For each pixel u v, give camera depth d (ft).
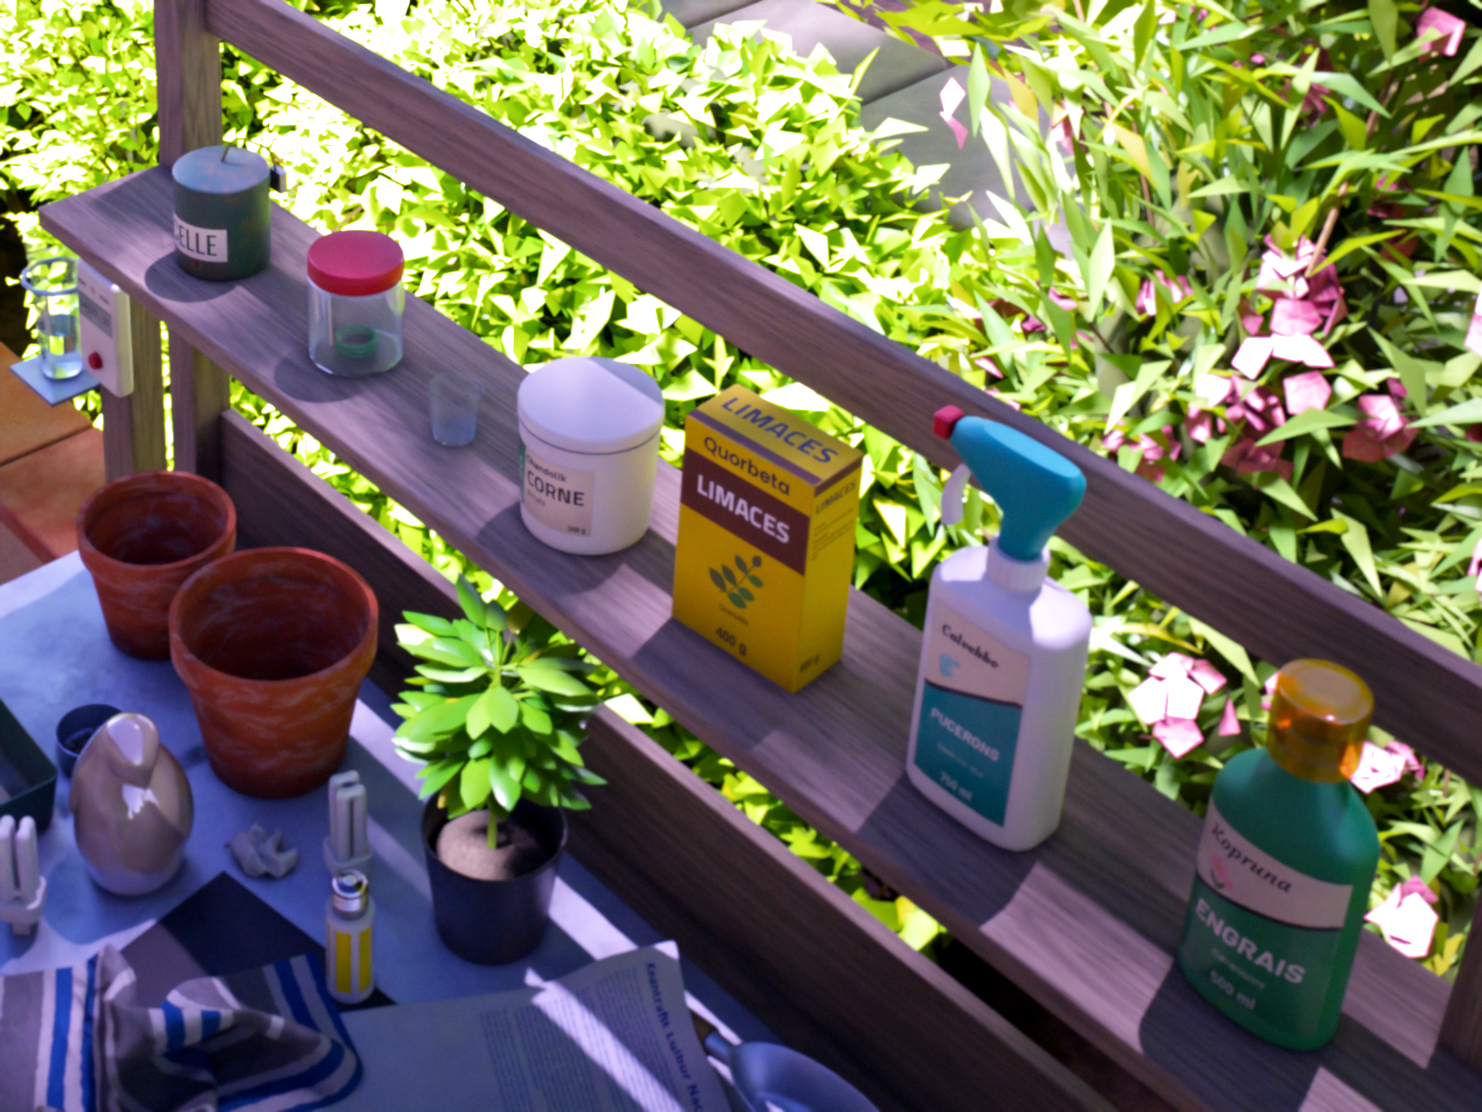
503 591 8.750
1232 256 6.098
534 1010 5.361
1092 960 3.971
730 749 4.473
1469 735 3.714
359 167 9.649
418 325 5.819
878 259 8.260
